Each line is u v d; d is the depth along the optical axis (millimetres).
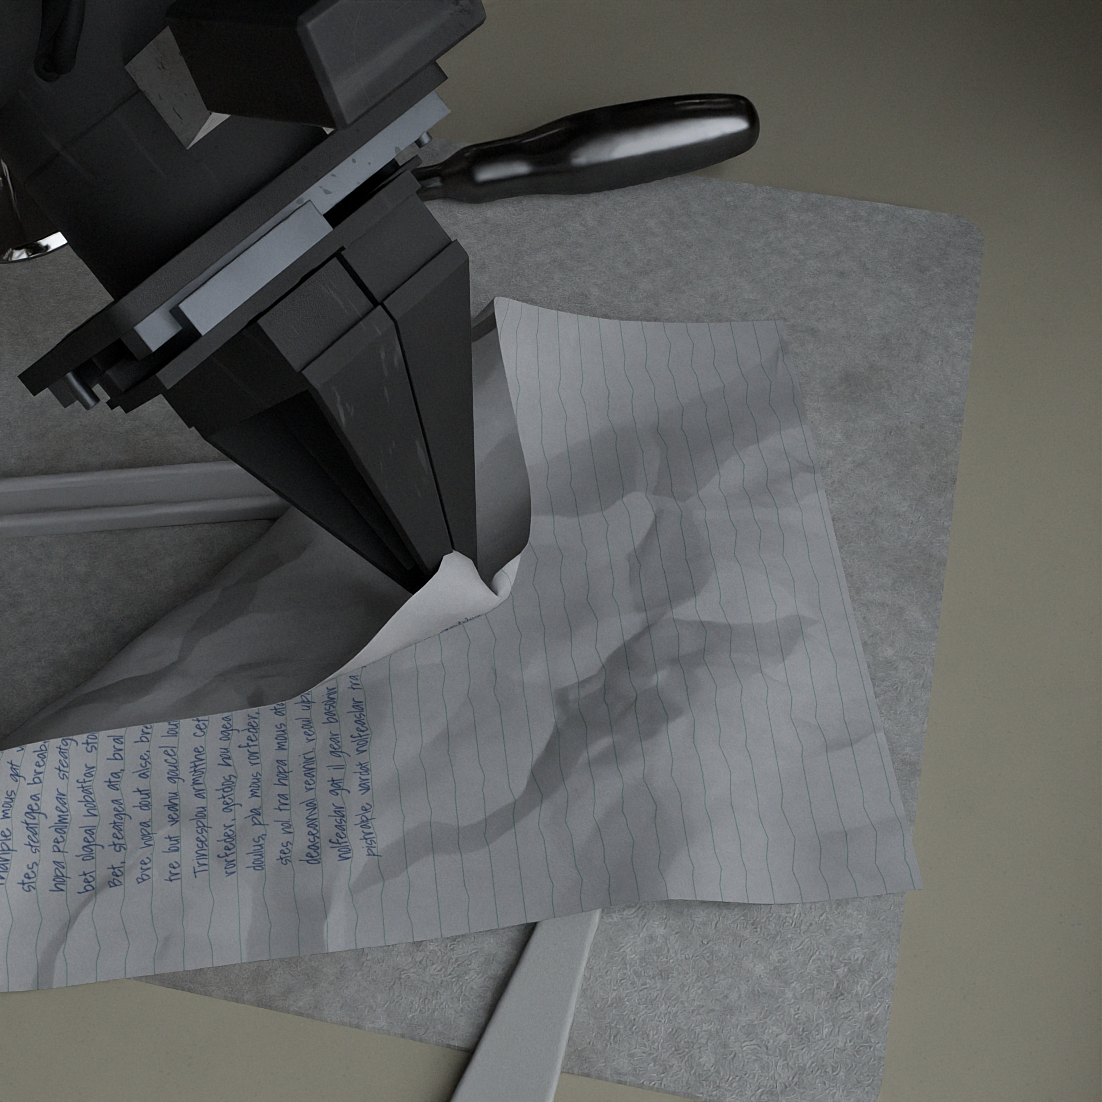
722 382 619
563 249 661
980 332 640
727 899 496
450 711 538
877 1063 473
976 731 539
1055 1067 475
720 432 603
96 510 575
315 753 529
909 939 497
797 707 536
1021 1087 471
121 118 403
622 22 749
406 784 523
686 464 592
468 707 538
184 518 578
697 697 532
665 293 647
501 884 500
